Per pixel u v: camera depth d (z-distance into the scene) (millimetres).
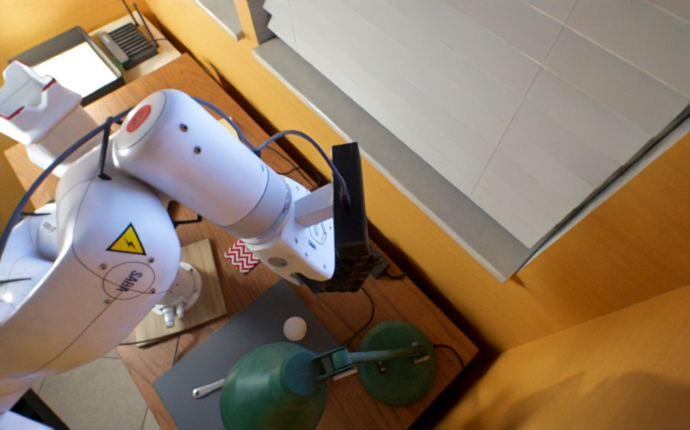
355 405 754
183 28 1235
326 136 851
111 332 262
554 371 471
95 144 965
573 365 436
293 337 718
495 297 695
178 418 727
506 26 385
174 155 266
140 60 1264
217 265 888
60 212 262
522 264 598
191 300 829
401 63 548
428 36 491
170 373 763
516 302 646
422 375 754
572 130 390
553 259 499
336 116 735
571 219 560
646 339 345
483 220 632
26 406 1436
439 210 641
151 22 1484
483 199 597
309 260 387
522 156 475
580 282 486
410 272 978
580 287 492
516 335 724
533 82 404
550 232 621
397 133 665
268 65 802
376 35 564
